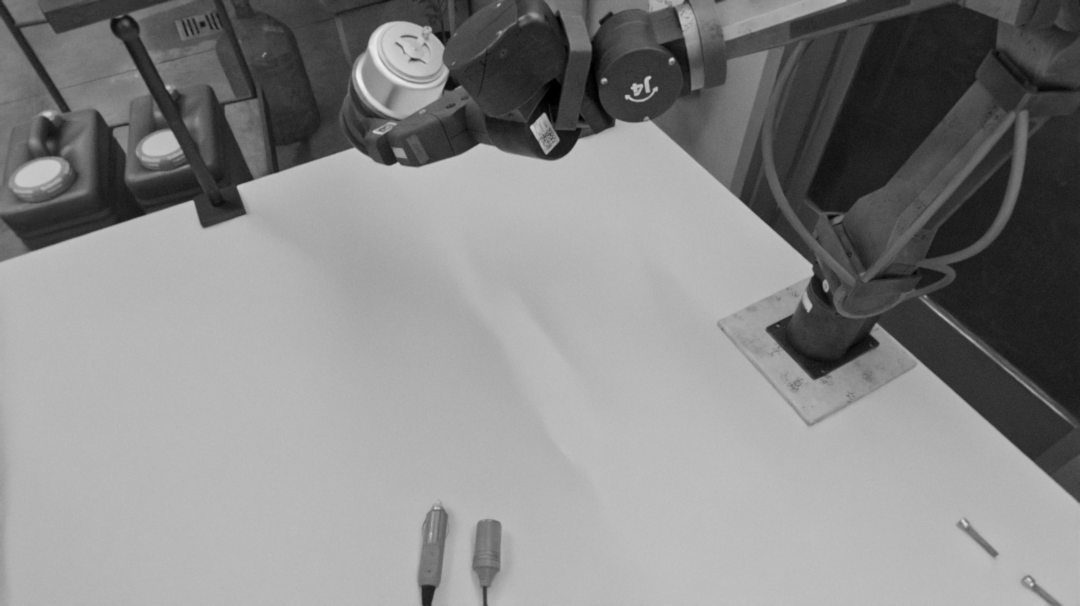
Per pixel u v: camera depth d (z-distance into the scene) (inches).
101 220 54.12
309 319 30.17
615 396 27.04
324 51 110.49
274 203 35.46
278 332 29.74
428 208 34.82
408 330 29.58
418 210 34.74
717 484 24.46
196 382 28.12
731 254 31.99
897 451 25.09
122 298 31.36
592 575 22.49
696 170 36.15
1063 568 22.17
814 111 58.51
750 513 23.71
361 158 37.75
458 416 26.66
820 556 22.67
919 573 22.21
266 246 33.34
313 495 24.67
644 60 16.15
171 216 35.04
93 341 29.73
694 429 25.95
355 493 24.67
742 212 33.88
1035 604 21.48
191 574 22.93
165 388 27.97
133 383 28.19
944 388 26.80
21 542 23.85
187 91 60.77
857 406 26.39
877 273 22.40
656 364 27.99
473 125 19.94
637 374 27.70
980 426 25.66
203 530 23.93
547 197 35.09
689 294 30.44
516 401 27.03
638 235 33.03
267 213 34.95
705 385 27.24
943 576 22.12
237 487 24.97
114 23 26.78
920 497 23.90
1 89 105.90
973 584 21.93
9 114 101.20
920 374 27.27
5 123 99.66
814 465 24.83
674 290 30.62
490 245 32.90
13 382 28.41
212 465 25.59
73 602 22.45
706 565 22.59
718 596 21.94
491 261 32.18
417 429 26.33
